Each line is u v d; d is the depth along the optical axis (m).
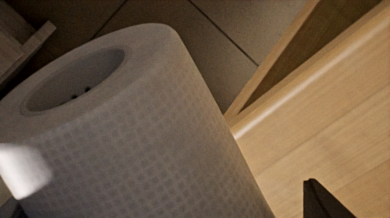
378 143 0.294
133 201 0.184
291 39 0.411
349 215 0.193
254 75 0.418
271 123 0.309
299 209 0.328
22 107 0.197
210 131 0.193
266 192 0.331
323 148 0.306
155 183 0.184
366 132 0.293
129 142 0.181
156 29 0.201
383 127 0.289
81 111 0.180
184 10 1.426
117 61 0.205
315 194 0.206
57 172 0.182
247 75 1.446
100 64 0.208
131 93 0.180
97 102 0.180
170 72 0.186
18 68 1.561
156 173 0.184
